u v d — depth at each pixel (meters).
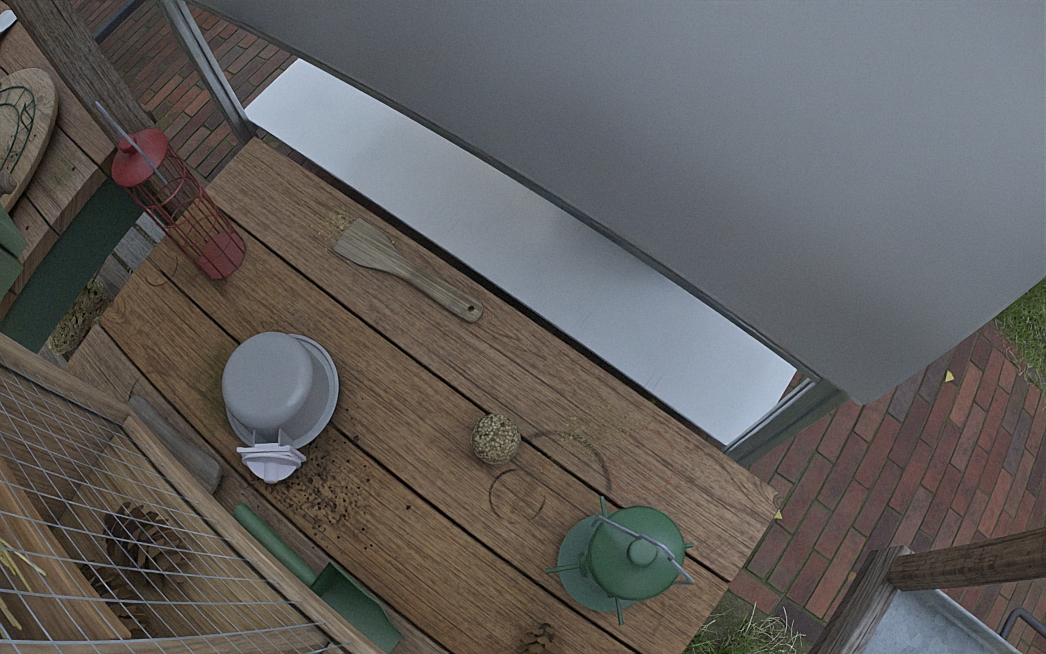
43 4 0.554
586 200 0.790
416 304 0.854
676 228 0.709
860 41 0.355
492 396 0.811
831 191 0.495
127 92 0.771
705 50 0.465
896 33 0.328
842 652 0.410
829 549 1.468
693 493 0.761
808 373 0.788
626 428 0.790
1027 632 1.314
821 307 0.634
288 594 0.373
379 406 0.814
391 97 0.905
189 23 1.287
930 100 0.349
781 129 0.480
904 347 0.578
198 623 0.381
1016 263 0.387
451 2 0.617
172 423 0.820
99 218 0.981
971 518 1.451
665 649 0.704
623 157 0.666
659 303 1.445
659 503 0.760
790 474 1.537
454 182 1.568
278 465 0.759
